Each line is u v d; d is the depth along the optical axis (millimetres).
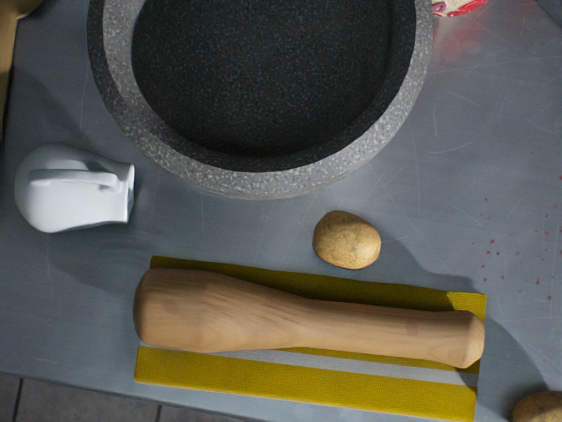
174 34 864
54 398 1720
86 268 895
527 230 894
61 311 889
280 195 778
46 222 852
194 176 766
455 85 917
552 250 891
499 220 896
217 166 763
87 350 883
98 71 781
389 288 879
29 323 888
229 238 897
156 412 1715
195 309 820
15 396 1722
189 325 822
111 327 886
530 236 893
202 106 866
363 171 905
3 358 883
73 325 887
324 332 832
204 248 896
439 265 890
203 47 879
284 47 883
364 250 849
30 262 897
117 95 774
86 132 916
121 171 857
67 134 916
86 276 894
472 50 922
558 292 884
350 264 856
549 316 881
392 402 863
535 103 913
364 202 901
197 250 896
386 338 832
